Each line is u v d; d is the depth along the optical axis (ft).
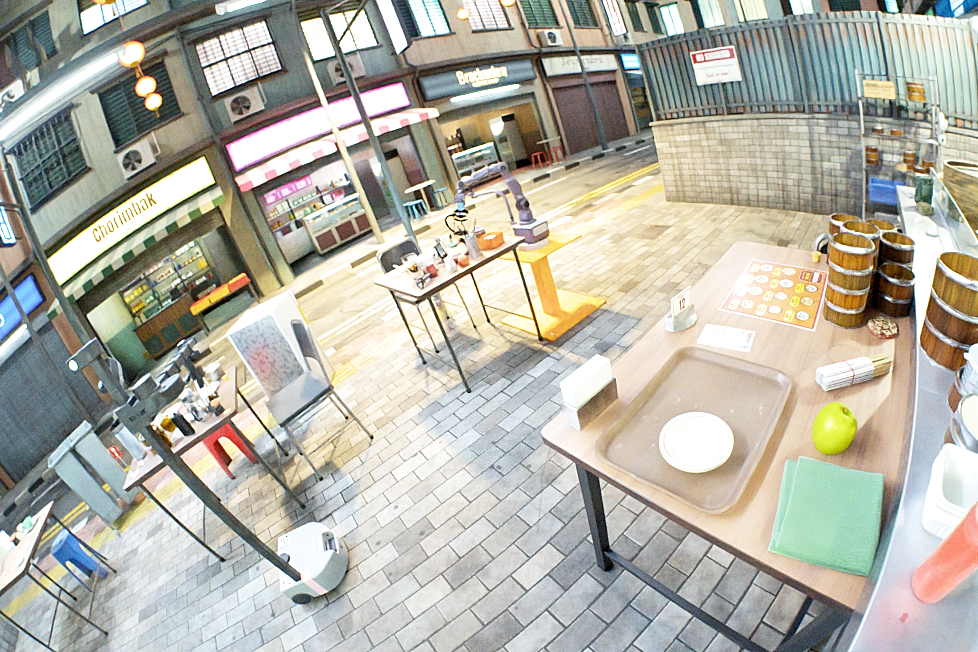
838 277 2.276
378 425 7.972
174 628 4.268
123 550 6.323
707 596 3.149
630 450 2.385
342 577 4.775
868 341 2.161
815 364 2.278
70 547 4.924
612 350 7.550
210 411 4.977
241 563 5.469
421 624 3.969
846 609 0.976
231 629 4.236
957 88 3.164
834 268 2.291
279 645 3.944
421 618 4.045
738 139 10.698
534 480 5.500
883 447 1.479
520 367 8.125
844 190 8.327
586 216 16.278
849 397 1.896
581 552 4.250
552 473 5.500
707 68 9.989
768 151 10.008
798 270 3.350
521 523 4.927
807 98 7.872
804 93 7.763
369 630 4.022
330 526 5.839
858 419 1.732
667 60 11.109
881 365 1.832
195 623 4.357
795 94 8.179
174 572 5.486
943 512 0.709
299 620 4.302
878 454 1.469
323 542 4.960
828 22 5.571
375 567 4.915
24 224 5.013
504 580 4.252
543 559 4.343
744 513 1.687
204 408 5.183
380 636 3.918
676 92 11.746
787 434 1.951
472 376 8.432
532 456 5.929
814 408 1.991
